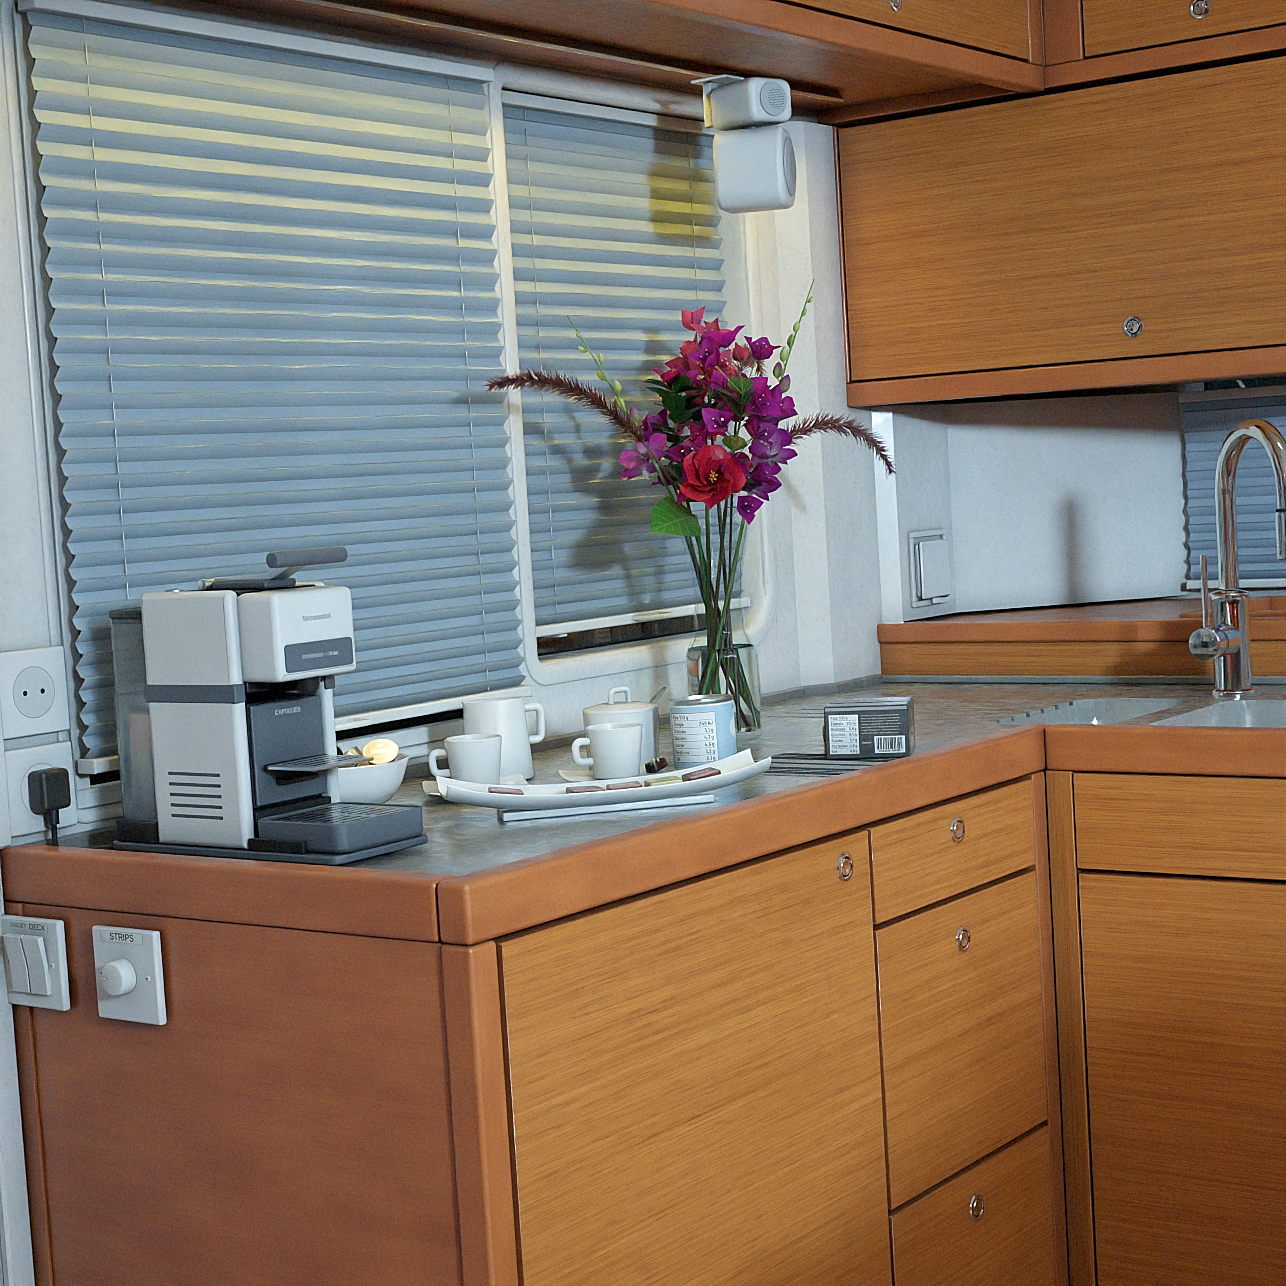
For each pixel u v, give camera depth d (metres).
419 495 2.642
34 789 2.190
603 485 3.003
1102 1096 2.650
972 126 3.228
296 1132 1.974
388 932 1.880
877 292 3.345
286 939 1.958
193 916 2.021
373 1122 1.917
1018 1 3.090
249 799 2.088
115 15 2.256
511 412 2.800
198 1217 2.060
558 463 2.924
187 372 2.345
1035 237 3.187
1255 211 2.997
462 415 2.687
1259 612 3.181
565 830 2.173
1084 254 3.146
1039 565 3.638
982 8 3.007
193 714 2.110
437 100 2.666
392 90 2.601
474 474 2.711
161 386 2.323
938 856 2.448
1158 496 3.678
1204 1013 2.565
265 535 2.438
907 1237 2.390
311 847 2.044
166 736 2.135
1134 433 3.662
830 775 2.442
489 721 2.543
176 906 2.032
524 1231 1.881
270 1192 2.000
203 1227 2.057
